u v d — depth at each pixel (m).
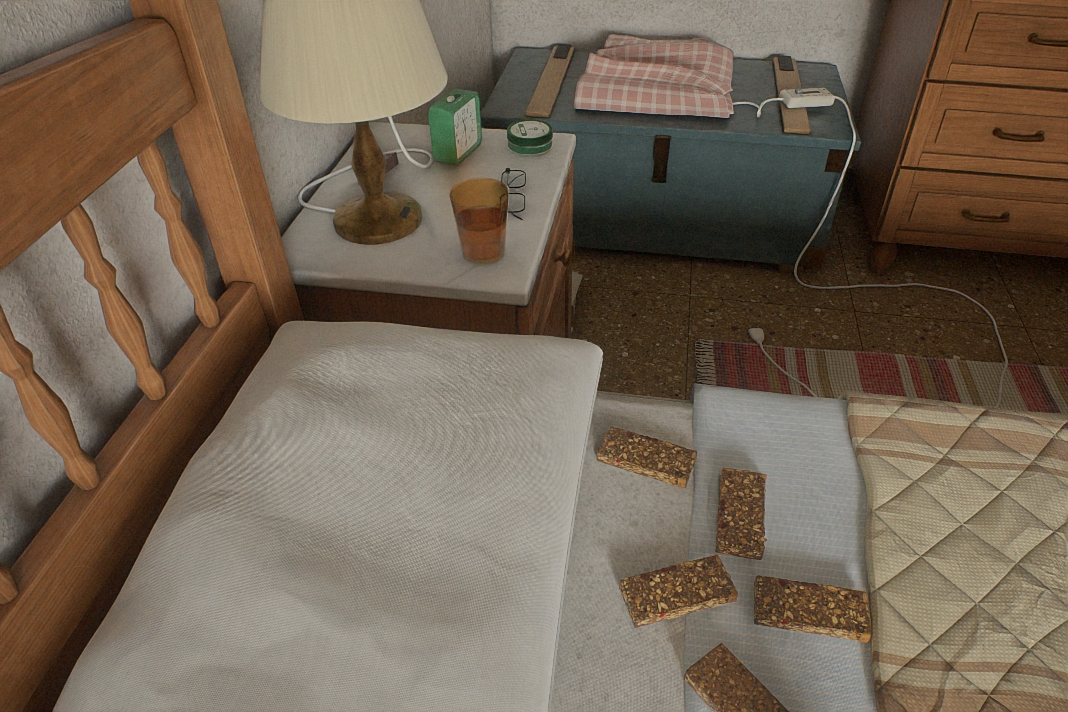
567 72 2.033
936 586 0.710
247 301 0.903
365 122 0.987
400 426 0.703
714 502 0.796
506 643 0.548
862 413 0.869
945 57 1.580
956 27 1.539
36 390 0.604
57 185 0.596
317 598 0.560
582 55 2.123
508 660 0.539
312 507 0.632
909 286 1.950
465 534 0.622
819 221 1.878
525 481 0.659
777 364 1.727
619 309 1.896
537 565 0.610
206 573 0.566
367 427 0.696
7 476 0.655
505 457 0.676
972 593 0.705
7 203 0.550
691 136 1.778
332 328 0.830
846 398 0.899
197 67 0.743
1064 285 1.945
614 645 0.682
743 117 1.812
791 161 1.789
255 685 0.509
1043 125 1.636
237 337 0.889
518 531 0.625
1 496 0.650
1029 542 0.745
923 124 1.679
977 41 1.551
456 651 0.539
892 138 1.816
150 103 0.694
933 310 1.875
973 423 0.854
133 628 0.544
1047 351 1.756
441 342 0.806
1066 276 1.974
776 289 1.948
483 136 1.284
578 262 2.050
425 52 0.901
